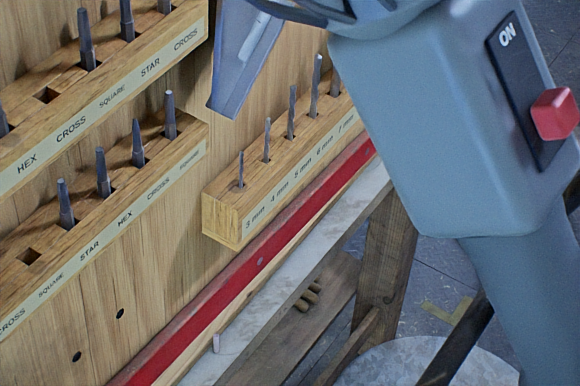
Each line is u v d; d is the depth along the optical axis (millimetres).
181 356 1312
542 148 275
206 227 709
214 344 1327
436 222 295
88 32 454
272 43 581
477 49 258
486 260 299
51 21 462
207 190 685
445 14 252
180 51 511
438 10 252
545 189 278
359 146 910
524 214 275
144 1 508
